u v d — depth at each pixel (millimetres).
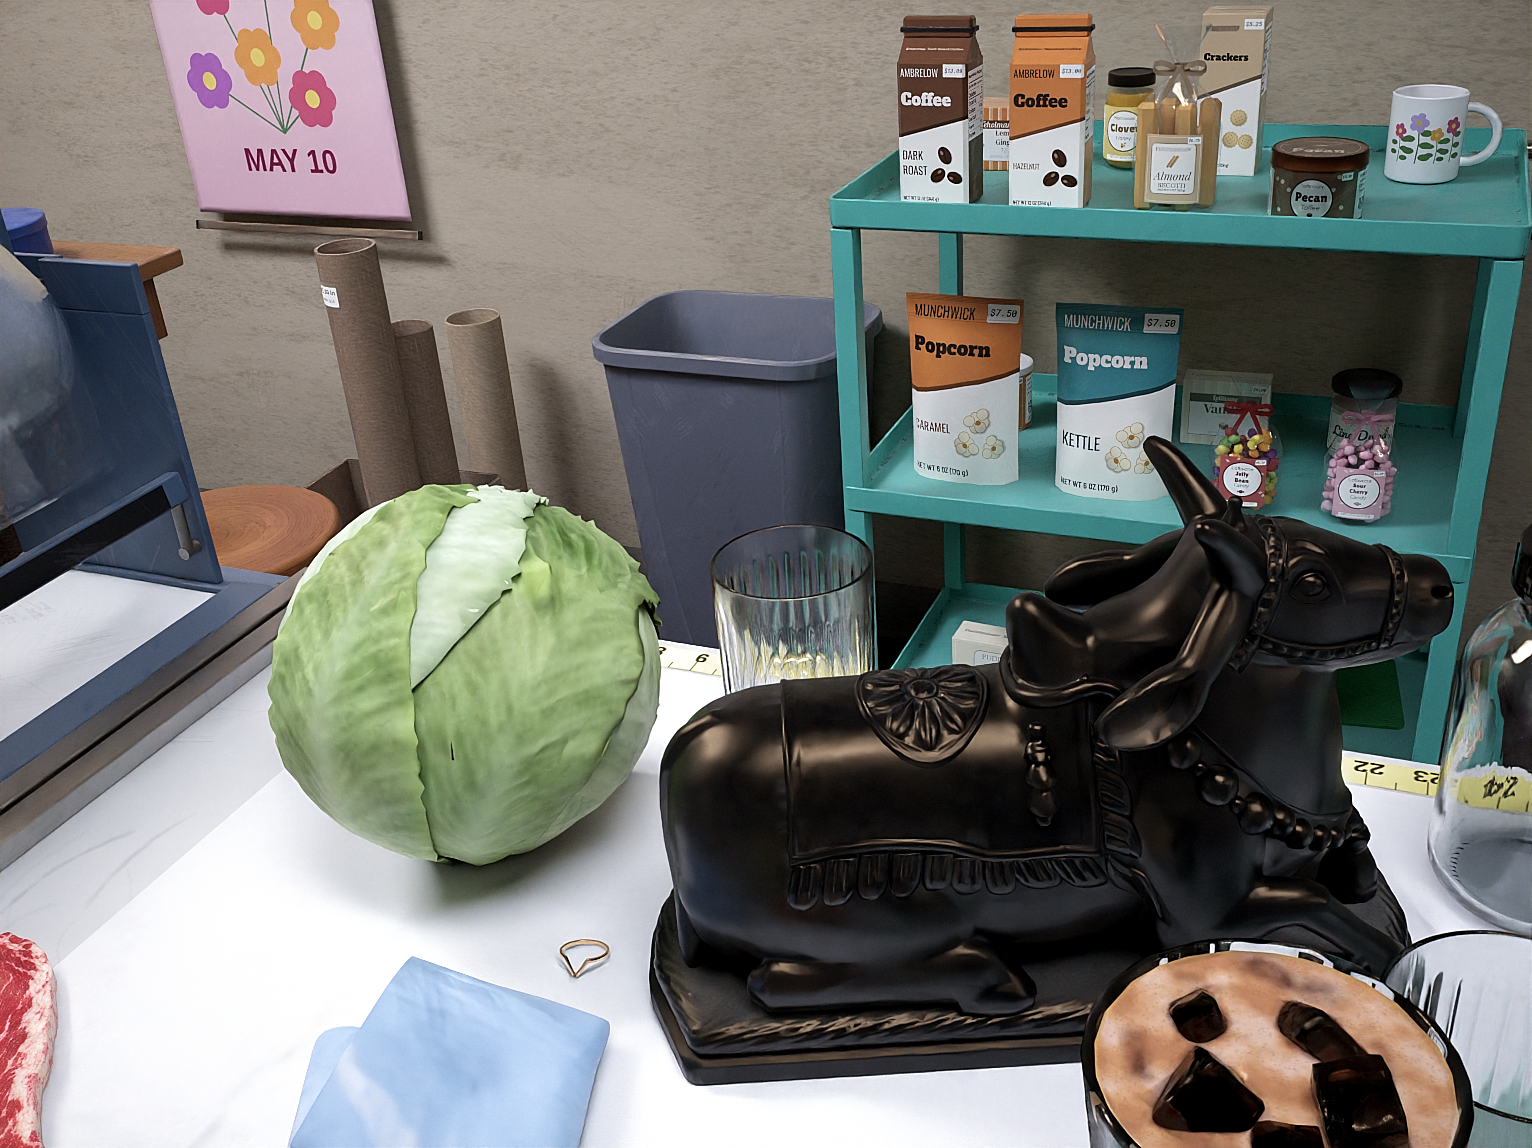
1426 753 1734
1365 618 488
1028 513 1790
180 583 902
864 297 2300
